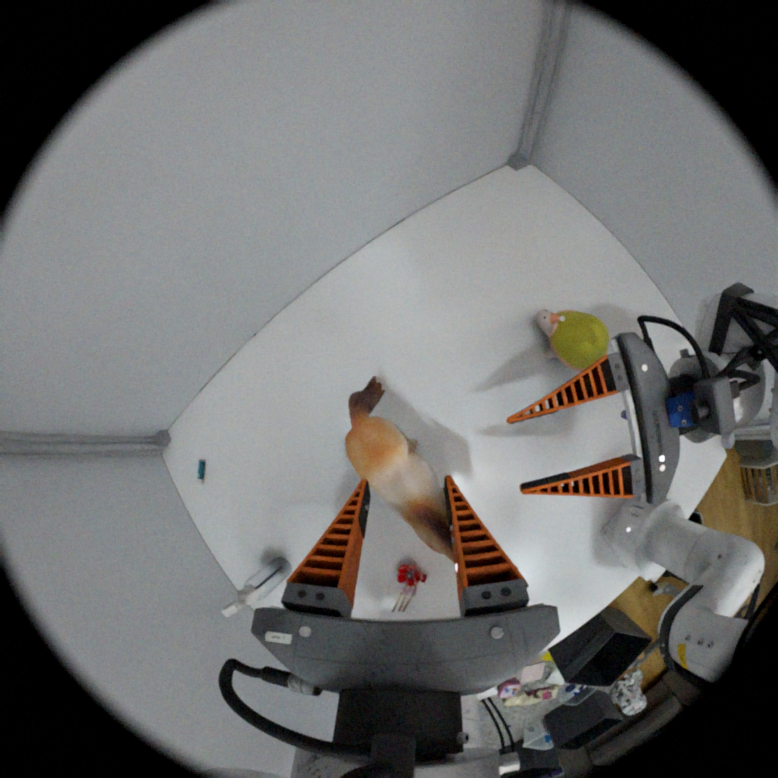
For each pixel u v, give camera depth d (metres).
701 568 0.148
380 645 0.081
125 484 0.344
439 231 0.447
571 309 0.400
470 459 0.397
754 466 0.659
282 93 0.150
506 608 0.099
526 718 0.792
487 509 0.385
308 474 0.428
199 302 0.320
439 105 0.250
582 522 0.358
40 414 0.173
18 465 0.128
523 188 0.437
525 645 0.072
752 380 0.080
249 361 0.467
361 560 0.400
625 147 0.230
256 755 0.122
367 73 0.167
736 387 0.090
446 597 0.373
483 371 0.410
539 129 0.337
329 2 0.065
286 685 0.069
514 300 0.415
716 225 0.173
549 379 0.394
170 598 0.279
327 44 0.115
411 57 0.161
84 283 0.155
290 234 0.337
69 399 0.218
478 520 0.150
